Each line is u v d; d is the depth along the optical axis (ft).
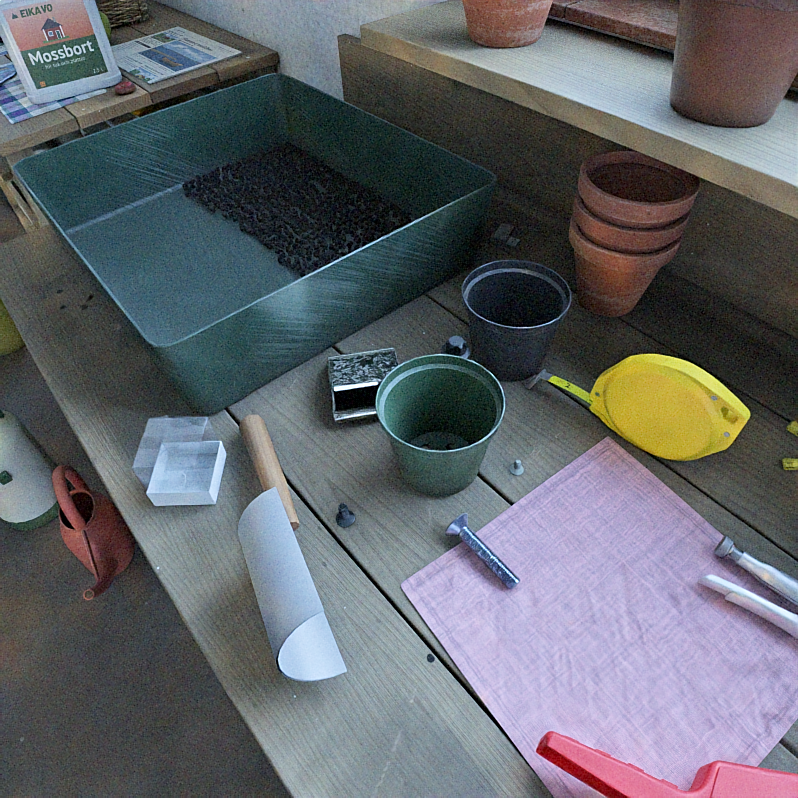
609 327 2.042
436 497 1.617
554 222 2.487
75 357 2.049
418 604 1.413
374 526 1.565
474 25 1.920
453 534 1.495
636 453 1.684
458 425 1.718
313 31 3.323
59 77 3.256
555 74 1.764
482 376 1.565
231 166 2.846
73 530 4.134
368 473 1.678
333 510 1.602
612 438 1.723
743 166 1.364
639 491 1.595
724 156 1.391
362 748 1.213
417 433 1.739
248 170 2.834
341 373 1.779
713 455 1.669
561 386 1.777
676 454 1.587
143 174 2.666
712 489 1.595
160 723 3.794
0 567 4.583
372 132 2.479
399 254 1.931
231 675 1.321
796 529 1.502
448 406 1.688
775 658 1.287
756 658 1.290
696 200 2.000
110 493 1.665
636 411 1.596
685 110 1.530
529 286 1.889
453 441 1.732
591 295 2.022
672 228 1.734
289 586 1.160
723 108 1.457
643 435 1.631
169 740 3.724
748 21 1.282
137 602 4.361
